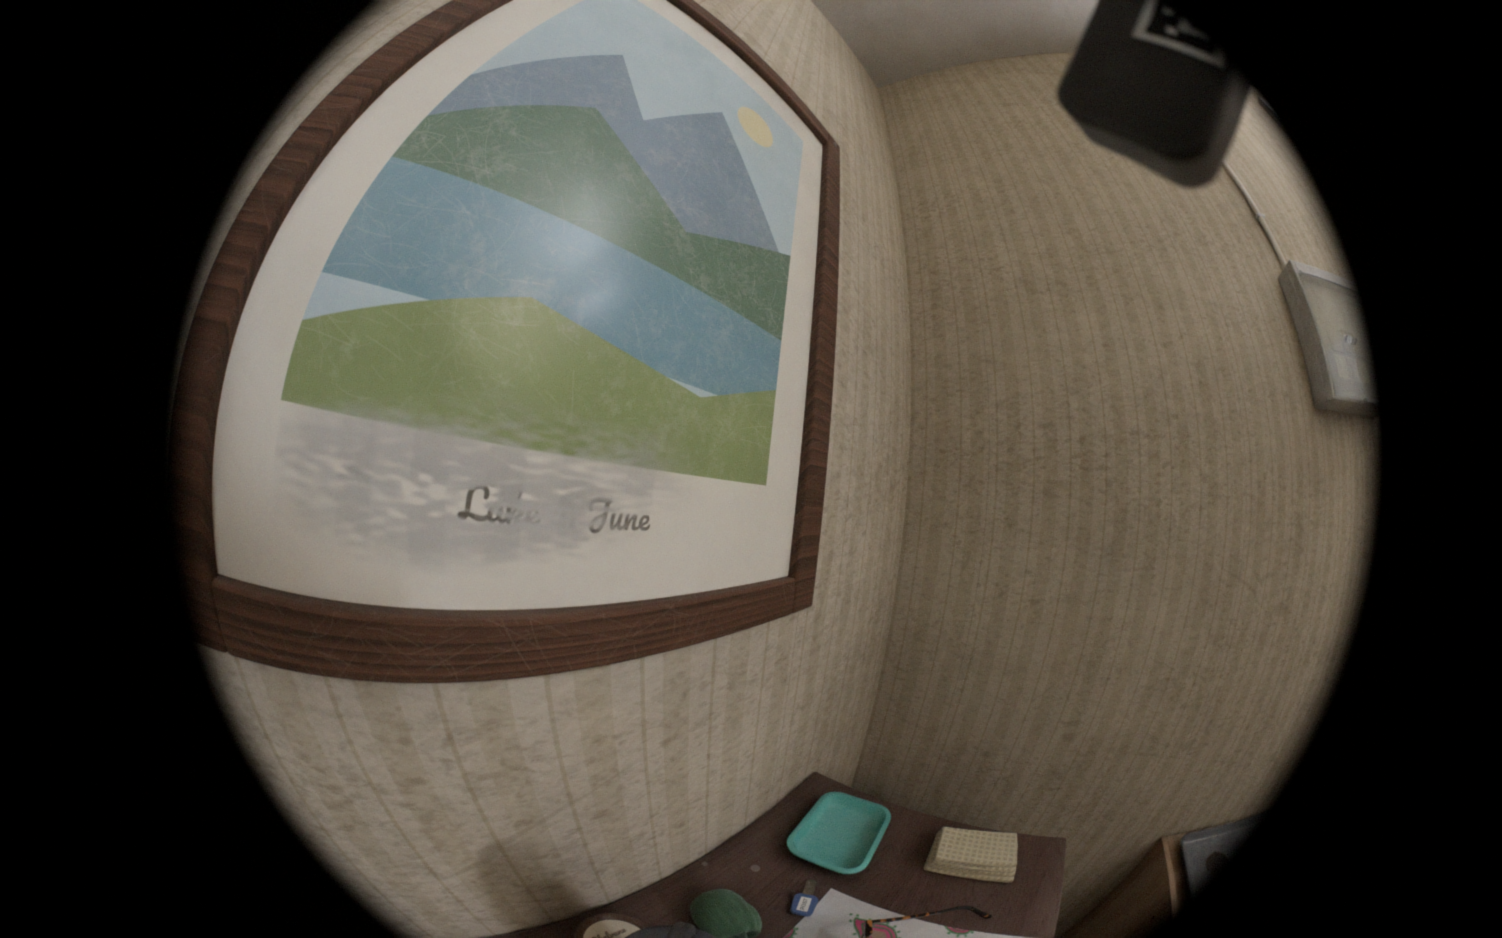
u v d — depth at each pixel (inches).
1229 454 8.33
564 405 5.80
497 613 4.46
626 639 6.36
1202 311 9.37
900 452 22.35
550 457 5.61
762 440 10.43
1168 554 11.11
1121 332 14.36
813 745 14.82
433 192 2.86
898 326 22.60
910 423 24.18
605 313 6.33
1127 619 12.20
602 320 6.29
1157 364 12.55
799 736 13.61
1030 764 13.21
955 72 21.76
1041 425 18.14
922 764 18.14
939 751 17.74
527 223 4.62
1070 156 15.05
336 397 2.27
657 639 6.98
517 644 4.51
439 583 3.77
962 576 20.15
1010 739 14.90
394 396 3.19
